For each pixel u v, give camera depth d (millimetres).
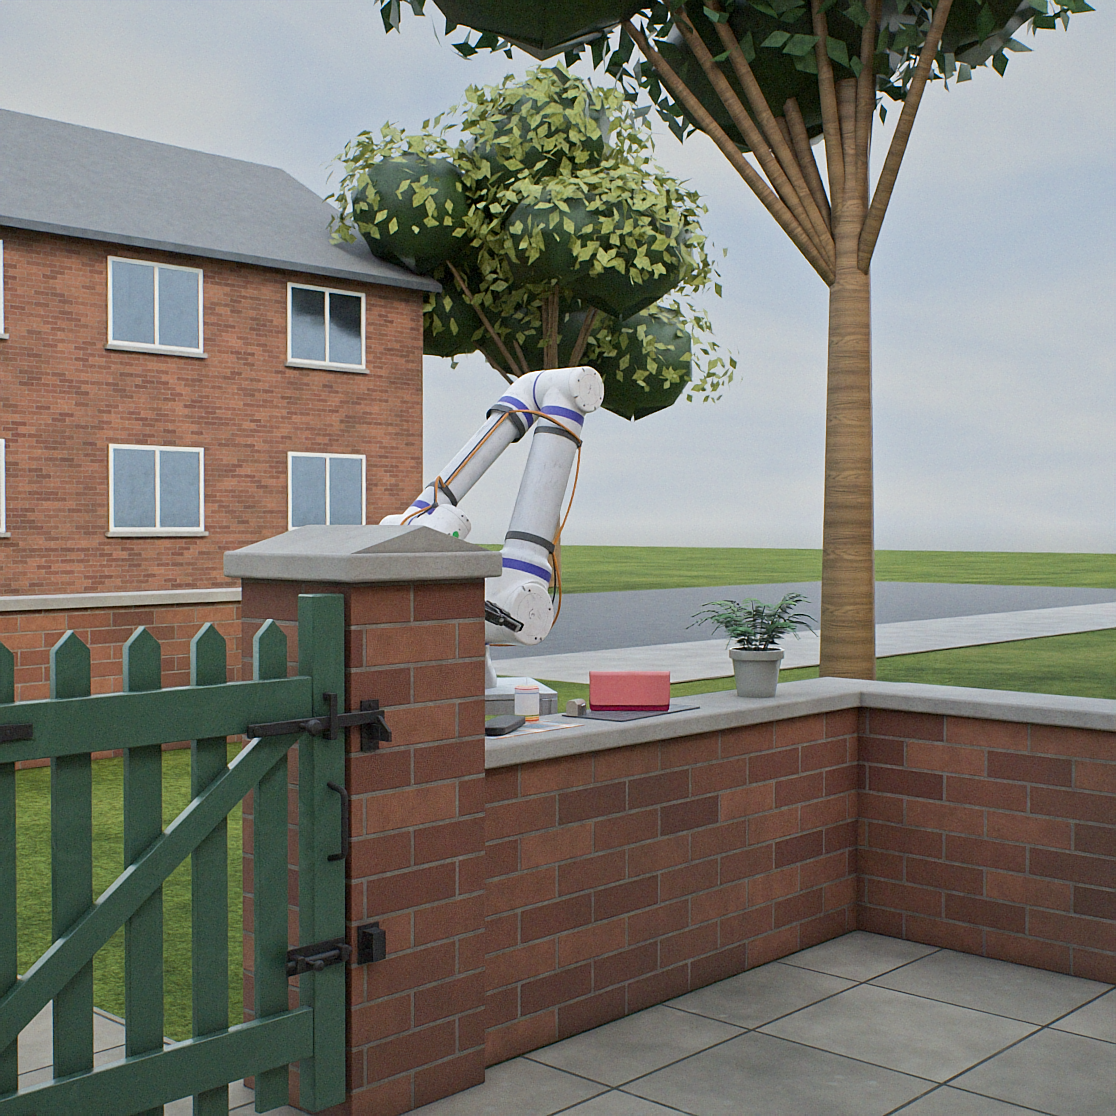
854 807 3957
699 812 3460
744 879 3597
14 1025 2180
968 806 3747
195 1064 2407
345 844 2564
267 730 2474
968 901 3752
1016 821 3660
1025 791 3643
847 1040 3127
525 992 3043
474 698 2844
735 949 3576
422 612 2742
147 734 2330
